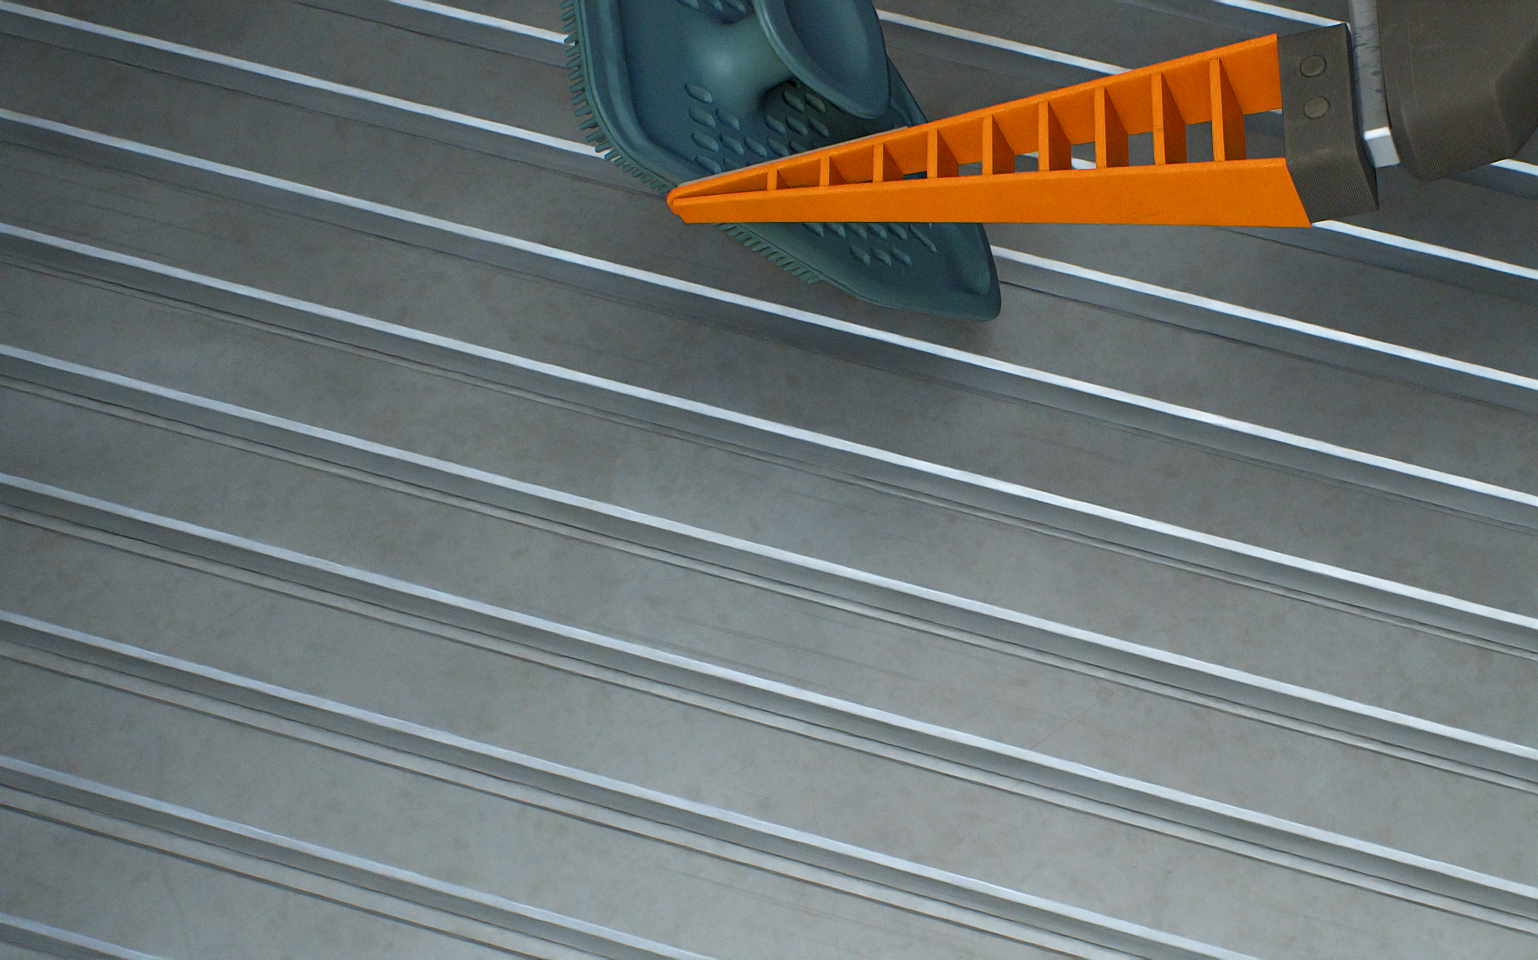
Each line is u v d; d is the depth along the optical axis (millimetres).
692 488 633
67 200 673
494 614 614
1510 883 585
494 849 582
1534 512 642
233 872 578
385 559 620
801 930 574
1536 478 642
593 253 669
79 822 595
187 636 607
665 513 629
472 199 677
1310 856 598
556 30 708
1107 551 627
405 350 660
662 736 598
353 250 667
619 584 618
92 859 578
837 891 579
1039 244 675
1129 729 602
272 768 590
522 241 670
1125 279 670
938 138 503
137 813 590
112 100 690
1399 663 614
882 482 650
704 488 633
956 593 620
